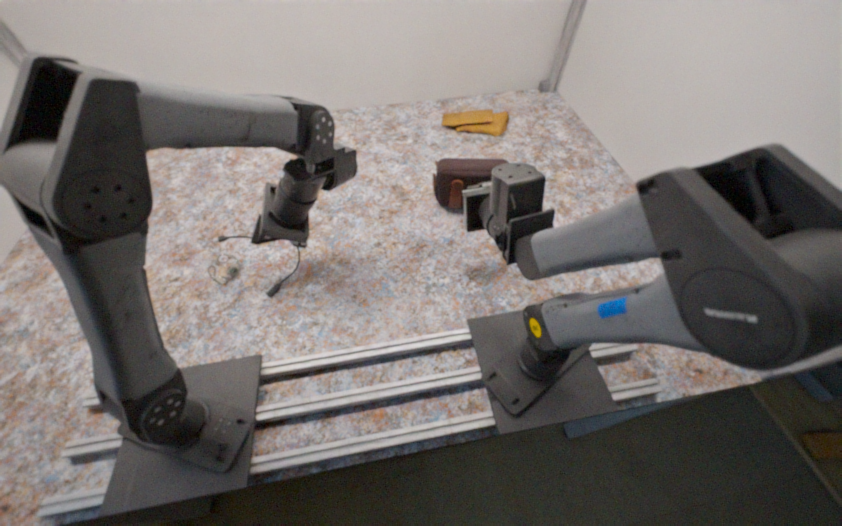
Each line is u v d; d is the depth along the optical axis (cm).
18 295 63.5
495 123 91.0
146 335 33.2
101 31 76.5
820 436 94.0
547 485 116.5
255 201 78.0
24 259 68.6
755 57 51.6
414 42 89.9
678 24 63.1
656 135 71.7
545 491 115.5
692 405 131.4
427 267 66.1
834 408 100.9
